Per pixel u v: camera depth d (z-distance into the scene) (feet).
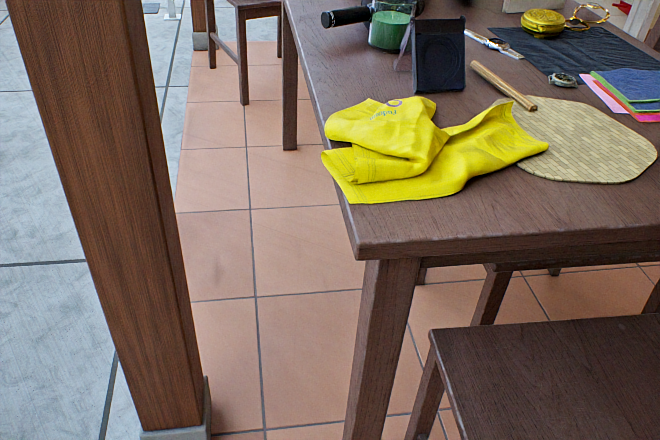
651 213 2.059
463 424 2.394
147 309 2.765
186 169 6.478
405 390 4.215
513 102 2.529
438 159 2.259
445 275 5.259
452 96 2.783
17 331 4.470
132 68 1.960
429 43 2.748
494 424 2.399
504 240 1.937
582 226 1.972
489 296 3.427
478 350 2.724
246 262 5.265
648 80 2.966
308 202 6.080
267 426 3.918
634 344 2.798
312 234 5.645
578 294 5.137
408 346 4.556
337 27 3.519
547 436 2.363
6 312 4.622
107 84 1.982
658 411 2.483
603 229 1.982
